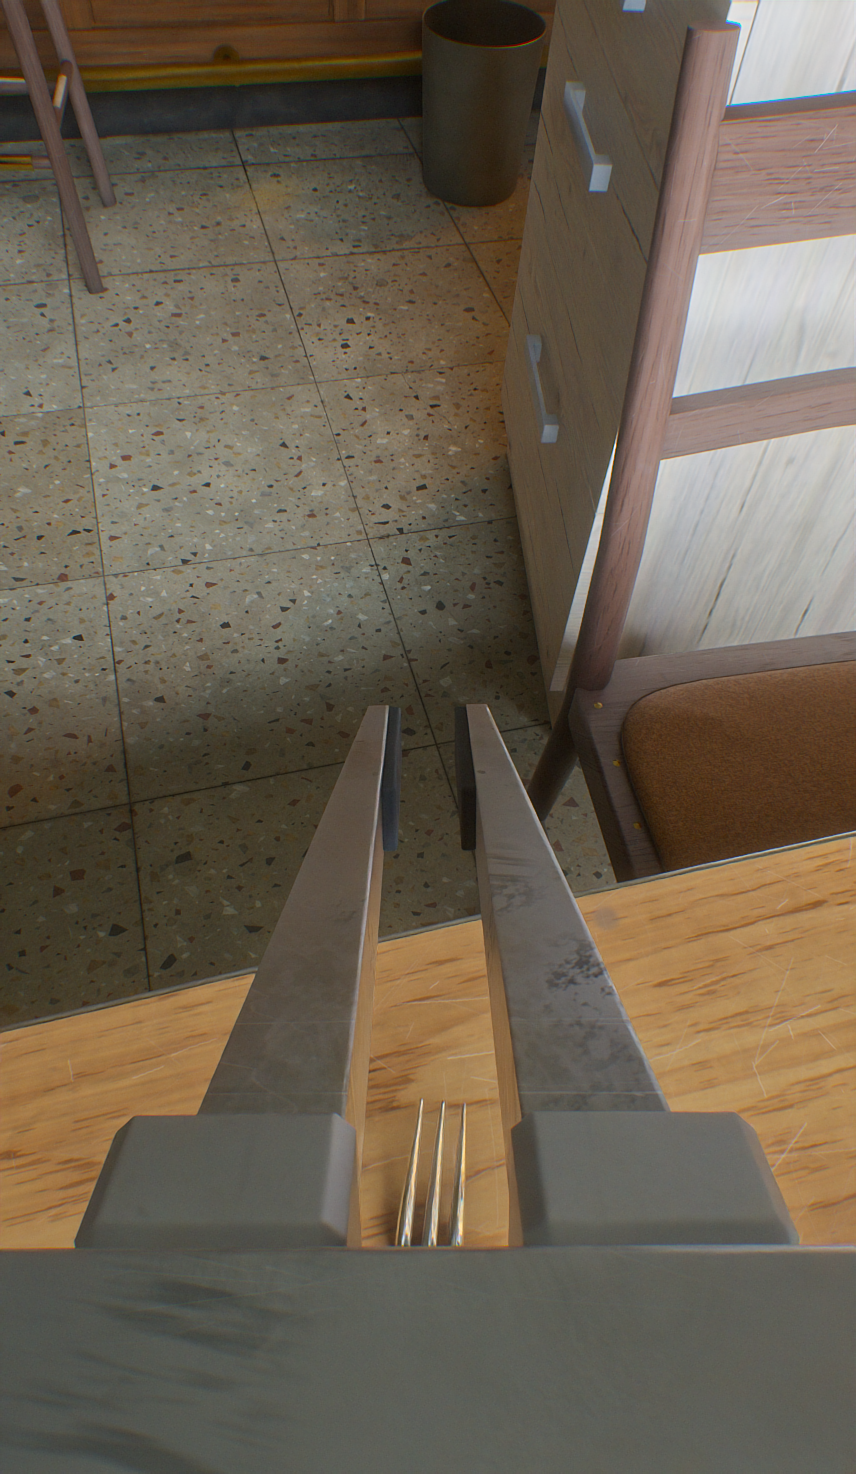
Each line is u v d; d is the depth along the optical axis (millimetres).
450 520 1554
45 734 1272
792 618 1137
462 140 2020
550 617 1210
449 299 1920
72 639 1368
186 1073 301
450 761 1280
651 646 1163
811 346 854
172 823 1204
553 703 1308
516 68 1920
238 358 1772
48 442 1609
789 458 950
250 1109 73
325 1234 61
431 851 1200
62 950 1103
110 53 2086
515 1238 67
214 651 1369
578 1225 60
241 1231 61
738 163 526
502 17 2036
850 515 1014
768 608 1121
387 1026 313
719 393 634
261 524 1525
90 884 1151
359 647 1388
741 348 851
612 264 929
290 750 1277
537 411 1193
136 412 1666
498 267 1997
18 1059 301
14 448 1595
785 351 856
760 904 346
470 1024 315
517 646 1405
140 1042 306
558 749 857
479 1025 315
